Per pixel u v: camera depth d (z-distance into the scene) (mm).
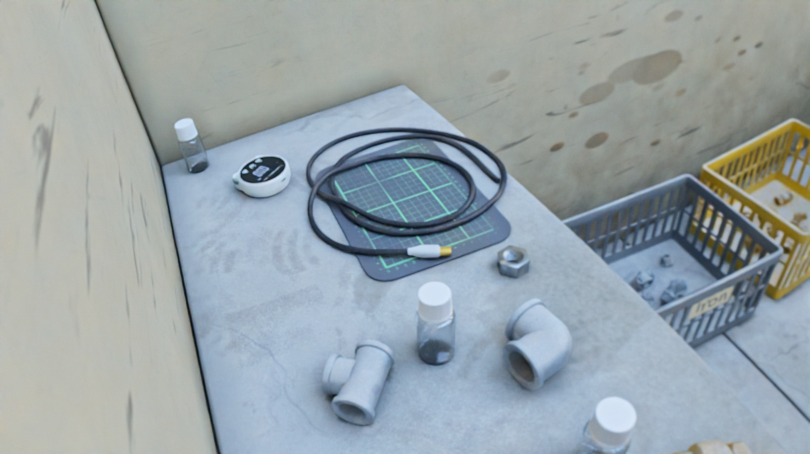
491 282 549
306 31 845
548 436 408
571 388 433
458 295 549
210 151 910
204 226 755
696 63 1036
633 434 383
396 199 688
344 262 632
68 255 271
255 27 826
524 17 901
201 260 701
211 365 566
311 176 780
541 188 1129
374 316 559
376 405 479
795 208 1160
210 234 738
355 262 627
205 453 436
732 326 997
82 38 545
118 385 275
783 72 1113
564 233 570
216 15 805
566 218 1198
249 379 540
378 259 616
